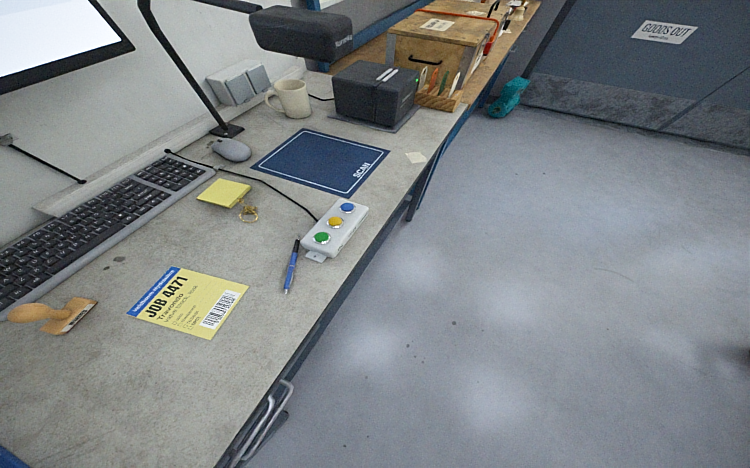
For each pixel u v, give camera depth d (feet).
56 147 1.449
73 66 1.159
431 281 4.379
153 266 1.408
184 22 1.678
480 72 3.239
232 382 1.096
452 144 6.692
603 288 4.380
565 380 3.548
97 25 1.158
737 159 6.610
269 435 2.573
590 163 6.367
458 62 2.553
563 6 5.448
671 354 3.781
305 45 1.059
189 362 1.137
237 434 0.997
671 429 3.253
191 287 1.334
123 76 1.548
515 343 3.819
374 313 4.032
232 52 2.050
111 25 1.198
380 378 3.507
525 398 3.412
